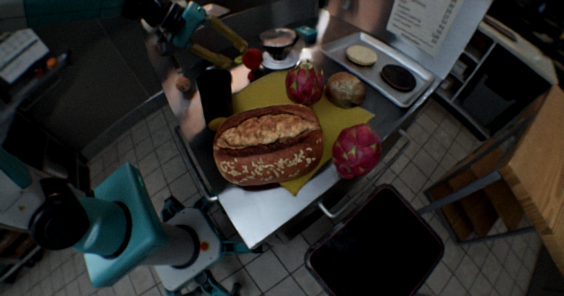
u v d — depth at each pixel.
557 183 0.230
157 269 0.698
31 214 0.173
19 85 0.678
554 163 0.256
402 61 0.543
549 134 0.302
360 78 0.508
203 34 0.530
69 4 0.148
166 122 1.668
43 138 0.987
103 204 0.359
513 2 2.494
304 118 0.337
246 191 0.362
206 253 0.741
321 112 0.447
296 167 0.319
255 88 0.498
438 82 0.504
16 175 0.147
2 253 0.690
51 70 0.713
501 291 0.761
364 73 0.517
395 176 1.302
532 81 0.918
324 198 0.470
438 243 0.526
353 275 0.974
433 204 0.549
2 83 0.584
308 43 0.608
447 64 0.469
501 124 1.147
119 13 0.244
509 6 2.748
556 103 0.373
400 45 0.577
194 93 0.508
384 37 0.611
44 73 0.713
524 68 0.991
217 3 0.915
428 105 1.641
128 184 0.454
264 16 0.610
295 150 0.311
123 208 0.419
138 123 1.694
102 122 1.408
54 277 0.913
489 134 1.286
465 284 0.856
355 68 0.529
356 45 0.598
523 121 0.456
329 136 0.412
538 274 0.698
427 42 0.484
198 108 0.477
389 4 0.506
